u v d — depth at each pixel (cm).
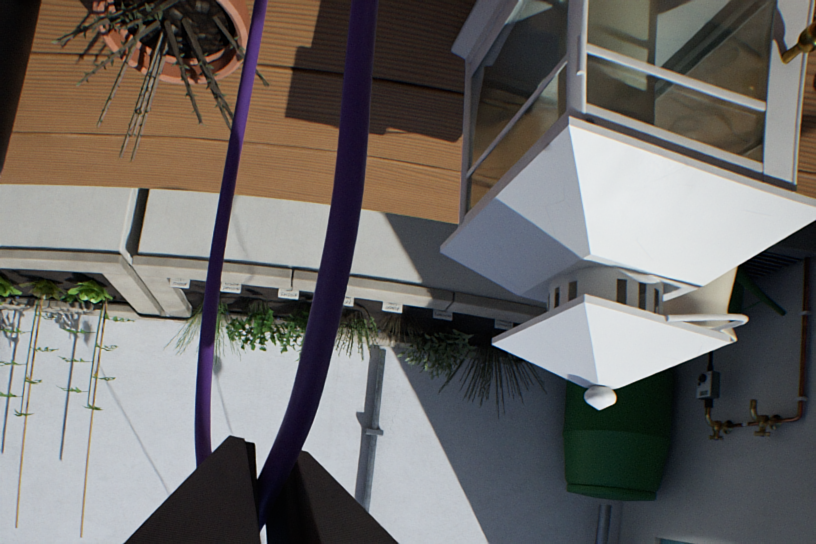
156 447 251.1
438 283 181.7
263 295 211.7
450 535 256.0
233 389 252.6
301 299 214.9
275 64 46.8
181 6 31.4
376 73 46.6
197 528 6.5
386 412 255.2
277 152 62.8
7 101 31.4
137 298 215.6
